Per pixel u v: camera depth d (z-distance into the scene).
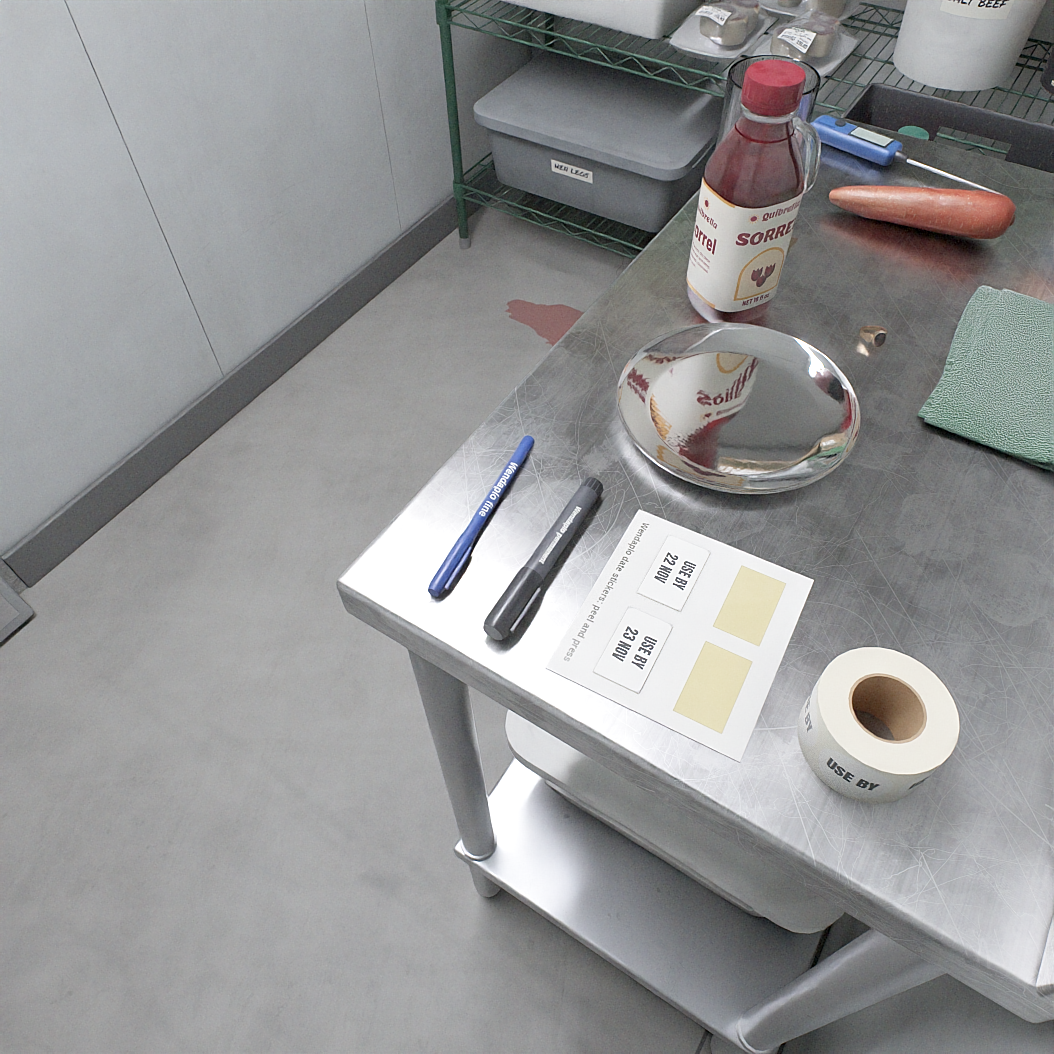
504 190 2.393
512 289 2.113
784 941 0.974
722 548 0.549
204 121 1.480
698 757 0.463
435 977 1.169
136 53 1.322
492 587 0.534
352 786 1.338
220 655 1.487
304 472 1.748
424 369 1.936
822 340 0.674
